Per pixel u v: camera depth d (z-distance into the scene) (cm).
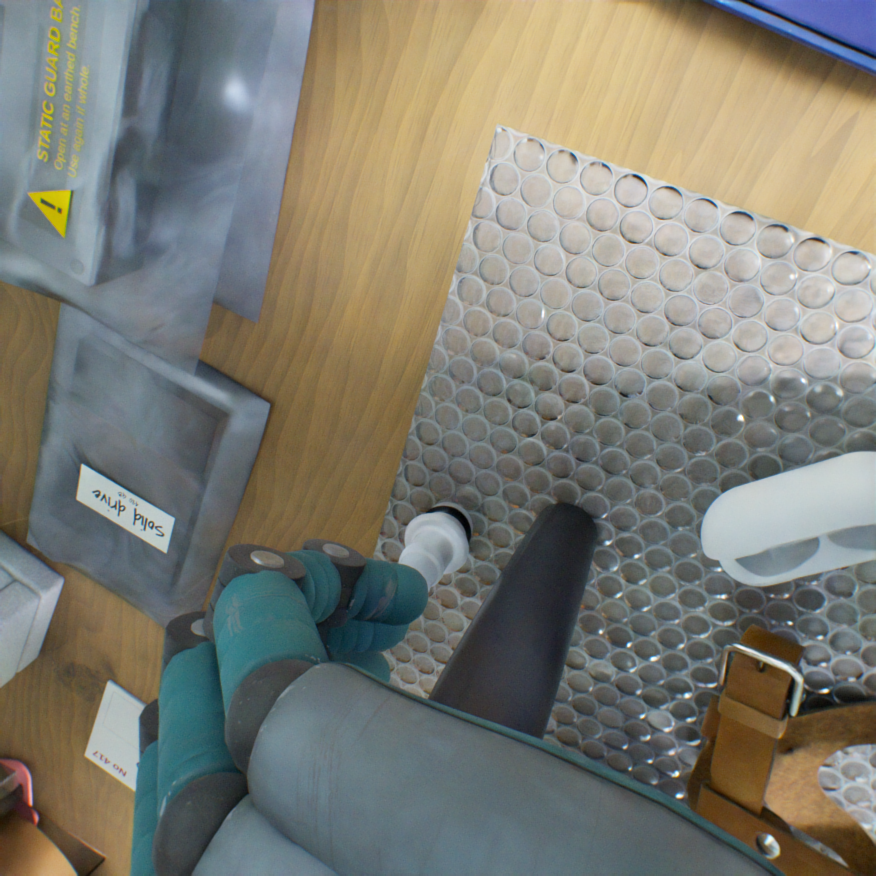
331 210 28.5
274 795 9.2
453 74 25.2
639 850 7.9
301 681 9.7
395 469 31.7
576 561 26.3
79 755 47.1
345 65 26.3
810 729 28.2
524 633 22.3
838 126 22.2
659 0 22.5
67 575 41.3
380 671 18.5
